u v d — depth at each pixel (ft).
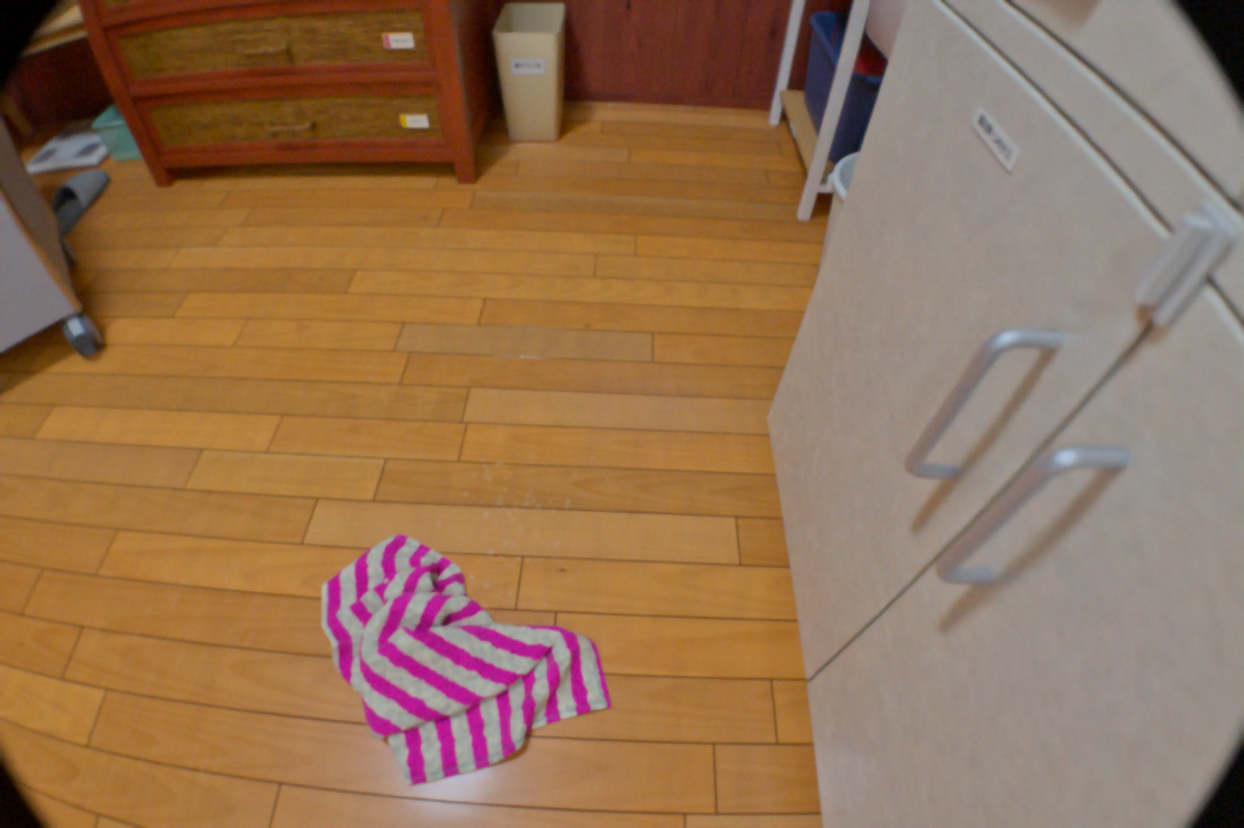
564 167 4.715
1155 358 0.735
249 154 4.347
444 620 2.375
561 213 4.314
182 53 3.753
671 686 2.340
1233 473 0.605
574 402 3.222
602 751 2.186
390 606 2.288
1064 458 0.789
